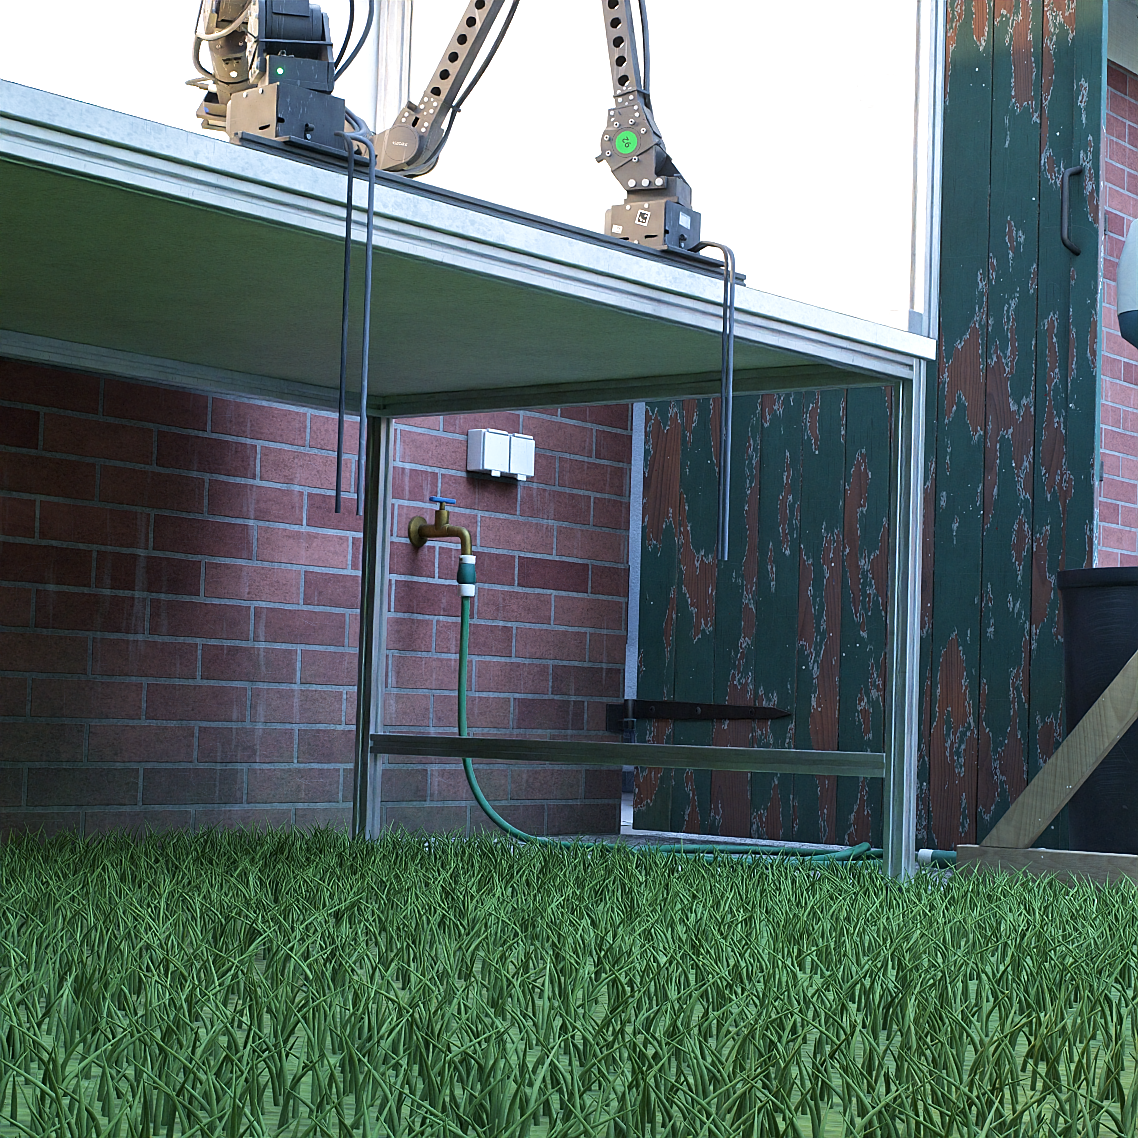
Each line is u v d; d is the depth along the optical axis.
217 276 3.211
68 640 4.192
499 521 5.141
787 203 3.937
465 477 5.053
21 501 4.113
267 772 4.577
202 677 4.445
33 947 2.296
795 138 3.938
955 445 4.878
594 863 3.719
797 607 5.157
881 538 5.001
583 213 4.207
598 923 2.777
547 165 4.259
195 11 4.119
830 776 5.059
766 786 5.186
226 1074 1.655
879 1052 1.732
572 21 4.246
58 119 2.403
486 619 5.102
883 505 5.003
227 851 3.913
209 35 3.163
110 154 2.468
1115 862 3.832
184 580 4.412
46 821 4.148
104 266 3.164
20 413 4.114
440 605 4.984
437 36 4.435
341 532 4.748
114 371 3.900
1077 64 4.699
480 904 3.009
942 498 4.893
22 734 4.109
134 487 4.318
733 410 5.328
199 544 4.443
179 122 4.089
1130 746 3.976
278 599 4.606
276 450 4.606
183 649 4.408
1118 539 7.600
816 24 3.930
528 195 4.281
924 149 3.735
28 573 4.123
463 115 4.386
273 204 2.659
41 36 3.860
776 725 5.177
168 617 4.379
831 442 5.117
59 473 4.180
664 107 4.112
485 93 4.362
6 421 4.090
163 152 2.510
